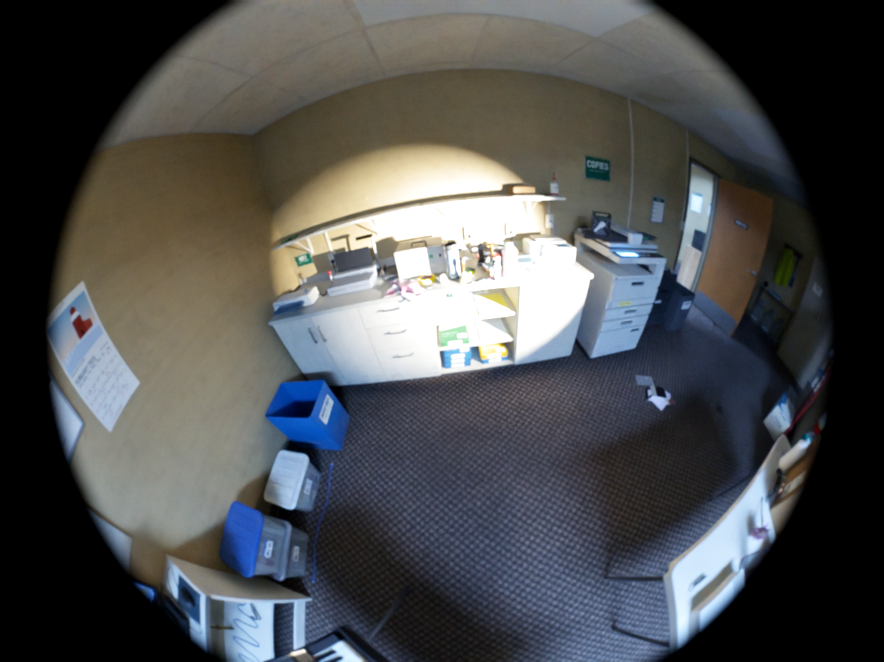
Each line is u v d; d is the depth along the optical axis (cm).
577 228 169.8
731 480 47.9
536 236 156.9
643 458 101.7
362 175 141.2
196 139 50.1
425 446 146.8
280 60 35.9
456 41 56.0
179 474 47.2
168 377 57.6
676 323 178.9
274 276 156.2
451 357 179.8
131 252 32.7
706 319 183.4
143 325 44.4
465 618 54.2
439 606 61.7
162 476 36.5
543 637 34.6
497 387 179.0
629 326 154.7
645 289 132.5
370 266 161.9
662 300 175.8
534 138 124.8
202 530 43.1
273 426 132.8
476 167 142.0
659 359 161.5
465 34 48.9
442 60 77.8
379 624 35.7
